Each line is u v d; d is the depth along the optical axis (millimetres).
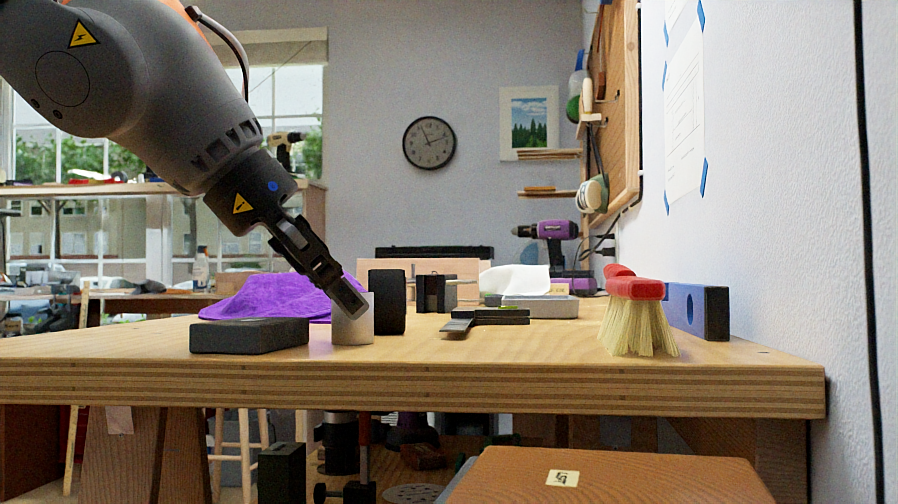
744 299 716
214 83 620
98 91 557
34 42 546
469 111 3464
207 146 608
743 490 365
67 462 3040
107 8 571
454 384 535
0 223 3663
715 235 833
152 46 579
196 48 615
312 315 960
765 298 649
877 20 430
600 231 2430
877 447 325
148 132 602
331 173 3545
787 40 586
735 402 509
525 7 3440
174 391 563
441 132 3457
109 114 569
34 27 545
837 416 493
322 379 548
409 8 3513
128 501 807
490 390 531
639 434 754
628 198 1573
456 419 3404
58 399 575
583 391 523
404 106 3505
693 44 937
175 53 594
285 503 1055
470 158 3459
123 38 558
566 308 1001
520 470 404
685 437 809
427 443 1530
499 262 3430
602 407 521
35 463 3111
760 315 664
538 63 3427
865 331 449
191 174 615
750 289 695
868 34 442
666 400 515
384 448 1603
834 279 496
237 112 626
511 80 3441
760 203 662
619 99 1602
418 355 577
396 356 571
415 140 3472
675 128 1065
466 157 3461
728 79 770
